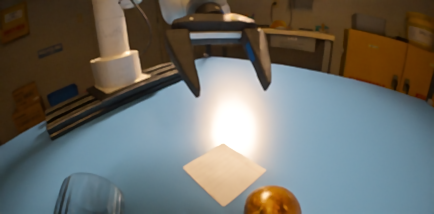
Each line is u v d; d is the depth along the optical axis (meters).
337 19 1.174
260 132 0.270
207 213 0.153
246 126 0.288
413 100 0.325
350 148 0.211
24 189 0.140
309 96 0.381
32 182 0.157
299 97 0.378
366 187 0.146
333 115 0.298
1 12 0.595
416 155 0.156
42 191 0.149
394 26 0.852
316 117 0.297
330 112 0.309
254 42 0.229
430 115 0.239
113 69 0.366
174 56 0.199
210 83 0.487
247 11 1.660
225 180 0.190
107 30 0.341
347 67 0.934
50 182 0.167
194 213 0.153
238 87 0.449
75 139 0.265
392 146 0.192
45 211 0.124
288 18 1.447
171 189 0.181
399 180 0.135
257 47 0.224
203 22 0.229
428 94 0.296
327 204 0.143
